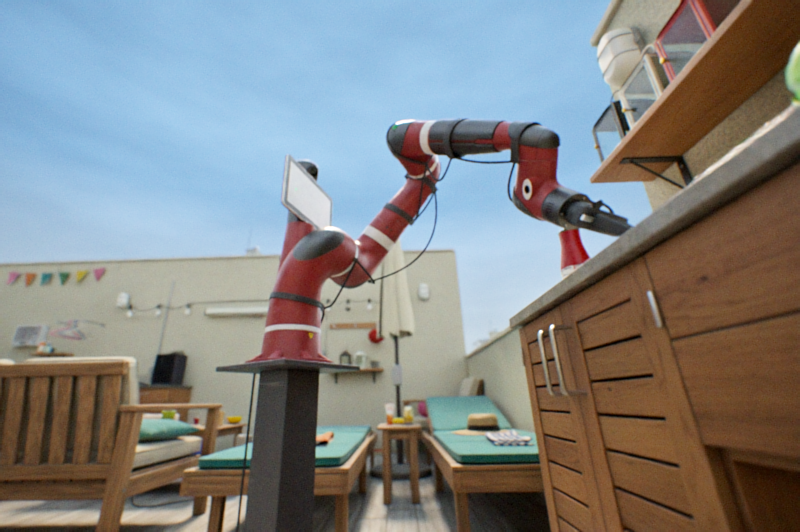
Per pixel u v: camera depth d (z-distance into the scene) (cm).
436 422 262.3
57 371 150.1
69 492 144.6
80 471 143.4
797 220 30.9
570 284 67.1
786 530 37.5
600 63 128.8
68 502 225.5
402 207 110.7
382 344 451.1
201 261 502.4
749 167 32.9
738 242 36.3
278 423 77.2
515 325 99.6
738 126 88.2
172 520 185.6
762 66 76.5
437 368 438.1
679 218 41.2
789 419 32.1
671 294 45.3
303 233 96.7
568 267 90.9
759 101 83.0
